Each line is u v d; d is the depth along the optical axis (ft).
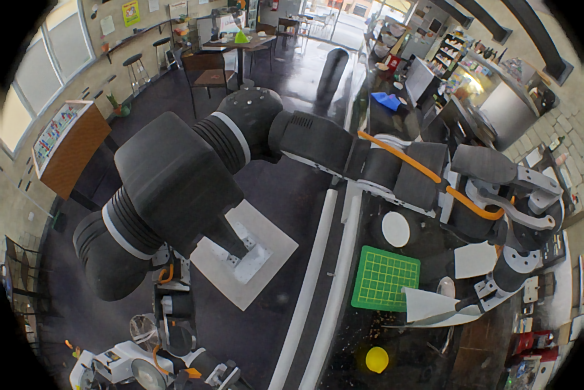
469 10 2.167
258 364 2.873
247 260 2.620
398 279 1.428
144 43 4.386
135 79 5.044
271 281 3.926
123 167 0.403
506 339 1.125
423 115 9.647
